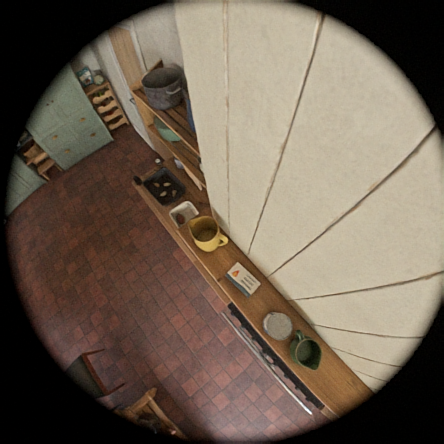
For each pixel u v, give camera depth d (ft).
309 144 0.648
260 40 0.524
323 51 0.418
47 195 9.538
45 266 7.968
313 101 0.534
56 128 8.220
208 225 2.465
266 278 2.327
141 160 10.393
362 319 1.072
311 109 0.557
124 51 5.148
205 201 5.936
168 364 6.594
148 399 5.382
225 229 2.432
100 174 10.041
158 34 3.301
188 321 7.226
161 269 8.027
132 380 6.310
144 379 6.348
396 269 0.654
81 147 9.850
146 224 8.853
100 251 8.314
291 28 0.432
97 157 10.544
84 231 8.697
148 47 3.930
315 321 1.841
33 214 9.066
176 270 8.014
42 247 8.337
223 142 1.108
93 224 8.845
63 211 9.132
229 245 2.493
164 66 3.974
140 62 4.679
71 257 8.176
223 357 6.723
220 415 5.897
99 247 8.388
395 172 0.470
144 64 4.609
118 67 6.456
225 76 0.748
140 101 4.248
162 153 9.718
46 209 9.184
